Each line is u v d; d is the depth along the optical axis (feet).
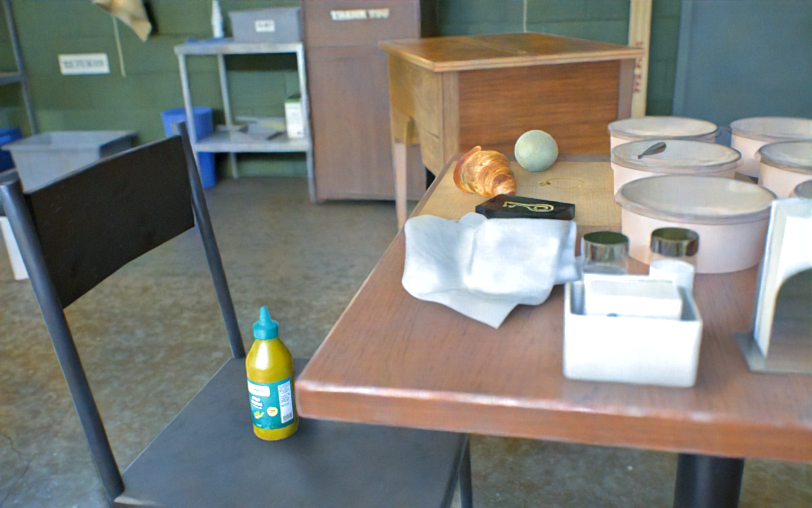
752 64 11.663
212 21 13.039
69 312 8.293
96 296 8.703
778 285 1.632
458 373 1.744
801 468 5.141
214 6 12.395
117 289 8.881
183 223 3.587
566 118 6.158
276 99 13.326
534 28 12.055
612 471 5.204
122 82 13.781
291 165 13.737
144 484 2.957
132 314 8.161
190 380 6.706
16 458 5.681
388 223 10.853
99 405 6.366
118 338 7.602
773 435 1.514
